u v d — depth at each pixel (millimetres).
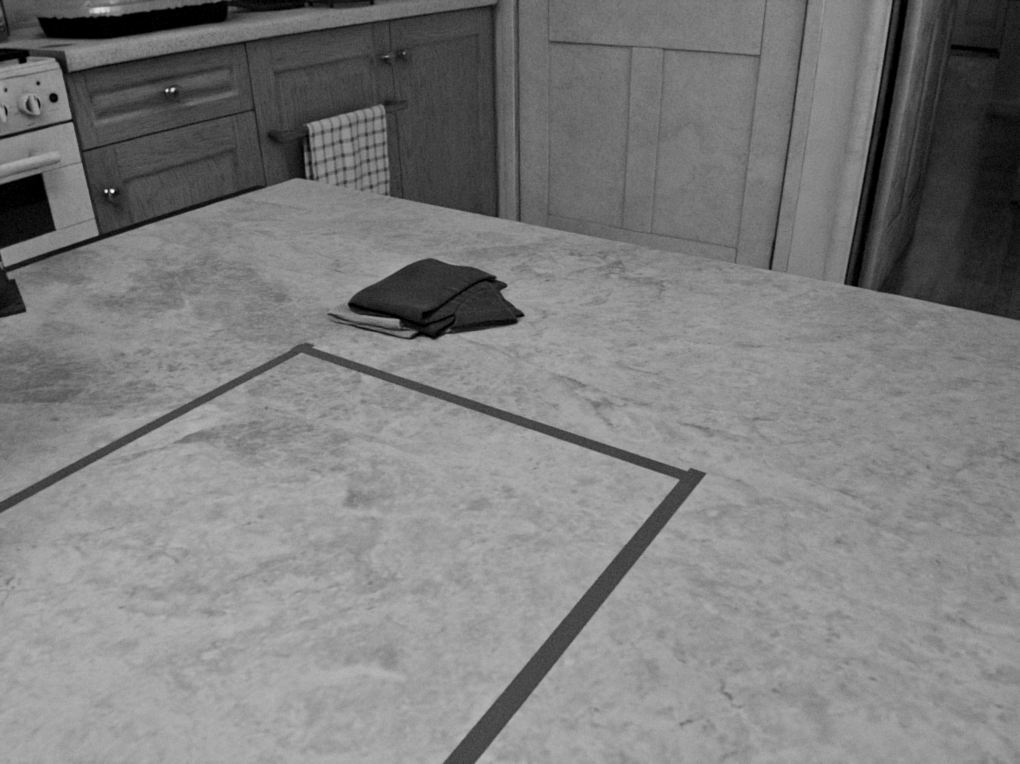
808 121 2261
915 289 2809
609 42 2486
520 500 559
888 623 458
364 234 1047
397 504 557
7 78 1421
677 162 2535
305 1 2256
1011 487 565
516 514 546
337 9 2069
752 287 882
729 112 2390
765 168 2393
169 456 611
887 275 2879
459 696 418
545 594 481
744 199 2463
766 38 2246
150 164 1728
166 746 393
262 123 1952
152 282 911
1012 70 5191
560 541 522
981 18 8117
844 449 610
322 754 389
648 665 435
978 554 506
